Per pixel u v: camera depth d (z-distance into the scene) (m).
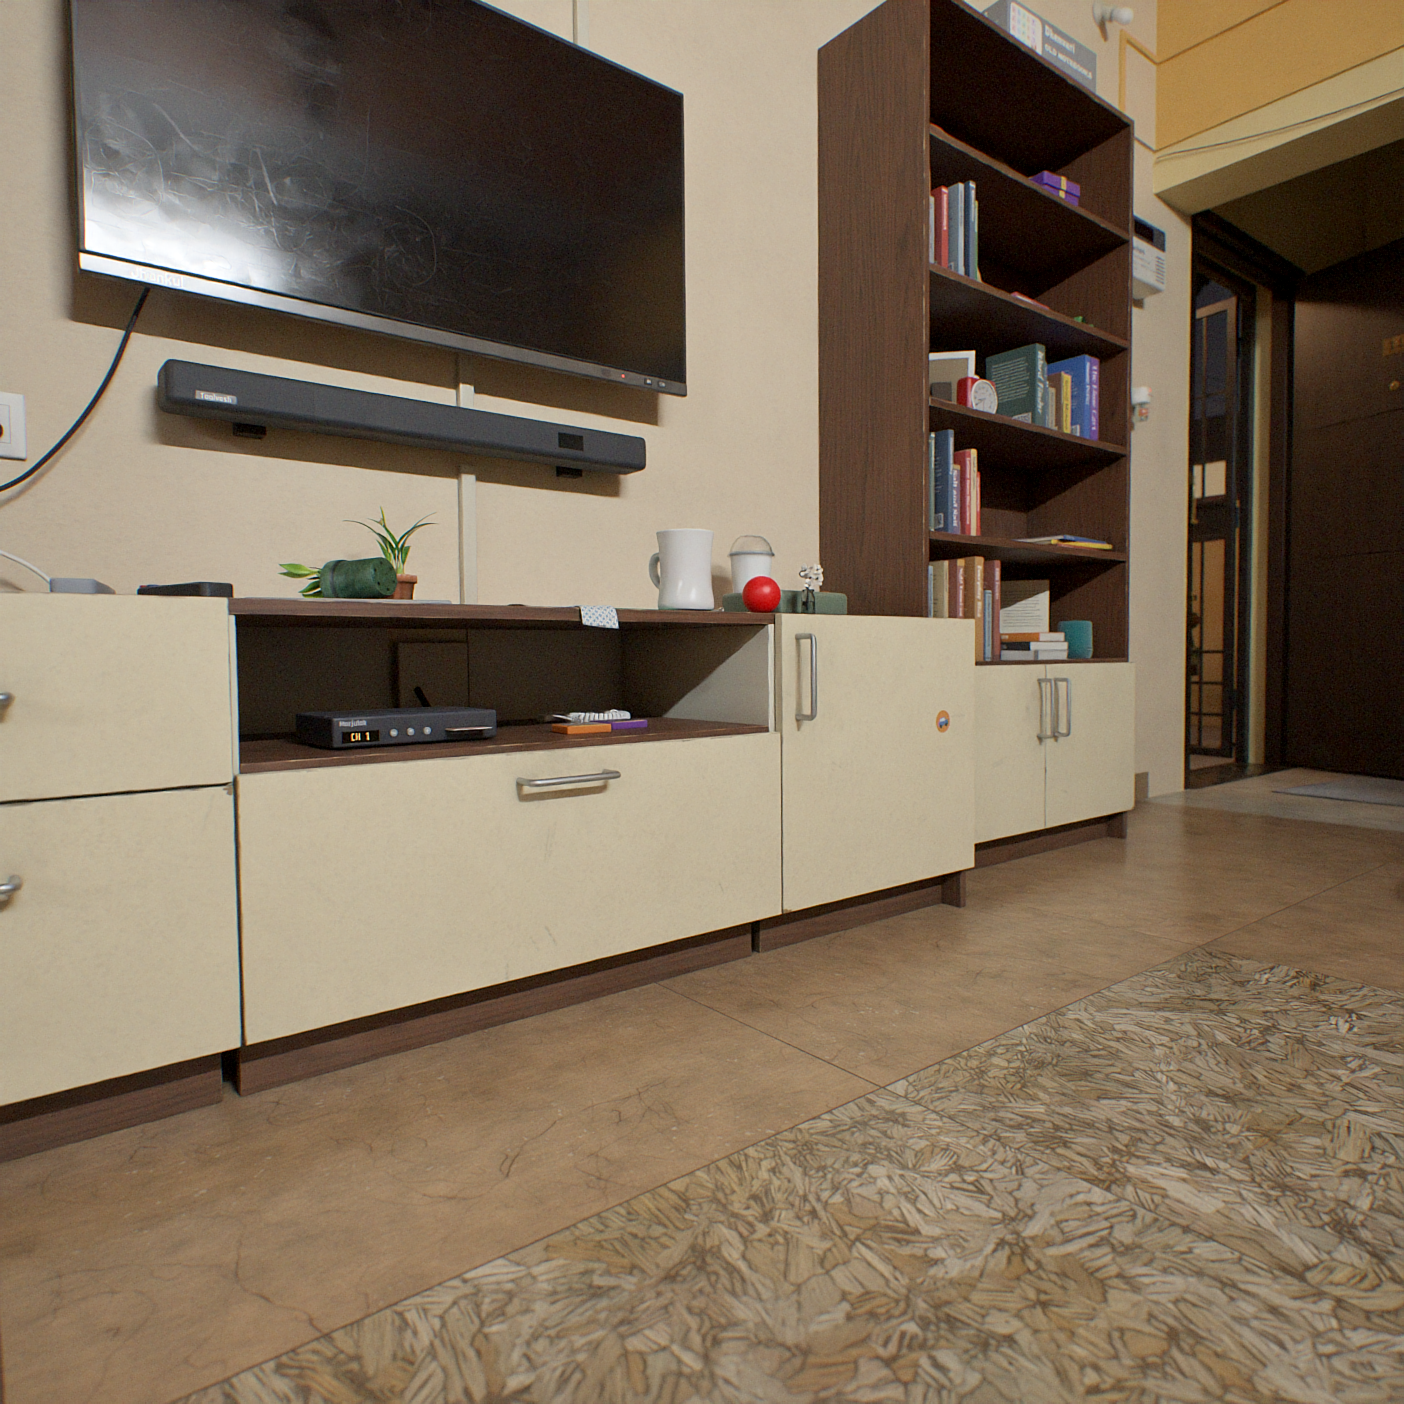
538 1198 0.854
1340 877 2.030
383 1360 0.659
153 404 1.316
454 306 1.484
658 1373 0.645
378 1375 0.645
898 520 1.962
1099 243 2.405
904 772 1.663
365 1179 0.888
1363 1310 0.700
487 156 1.512
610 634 1.791
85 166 1.177
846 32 2.028
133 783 0.926
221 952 0.980
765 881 1.461
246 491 1.394
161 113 1.227
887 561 1.988
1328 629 3.728
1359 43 2.596
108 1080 0.976
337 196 1.368
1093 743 2.312
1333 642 3.710
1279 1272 0.744
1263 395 4.019
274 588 1.422
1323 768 3.889
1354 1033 1.205
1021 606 2.505
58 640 0.885
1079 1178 0.879
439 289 1.468
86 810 0.902
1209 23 2.899
